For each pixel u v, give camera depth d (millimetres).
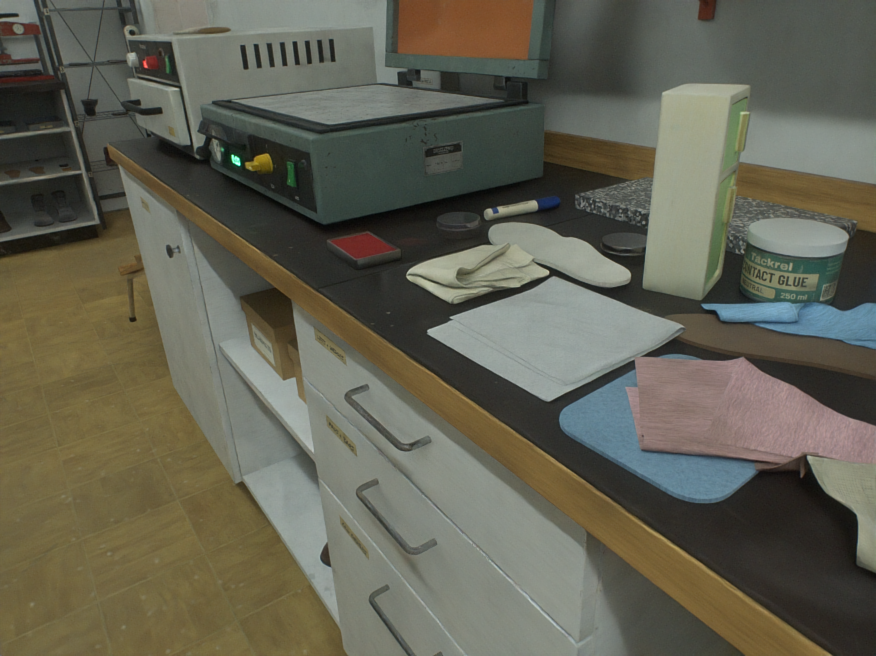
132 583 1518
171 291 1668
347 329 720
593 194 1018
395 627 913
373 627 1001
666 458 454
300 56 1487
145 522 1702
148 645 1366
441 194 1051
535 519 536
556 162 1319
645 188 1038
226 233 1025
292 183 976
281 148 998
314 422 964
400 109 1070
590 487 442
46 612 1453
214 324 1490
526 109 1091
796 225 692
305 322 875
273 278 889
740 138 663
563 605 536
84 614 1444
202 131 1059
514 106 1093
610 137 1234
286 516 1529
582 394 541
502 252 805
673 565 394
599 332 630
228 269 1466
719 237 713
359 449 837
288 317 1331
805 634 334
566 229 937
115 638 1384
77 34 4087
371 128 948
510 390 551
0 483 1873
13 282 3350
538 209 1014
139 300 3063
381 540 862
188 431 2070
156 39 1458
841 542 384
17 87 3425
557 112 1329
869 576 361
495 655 670
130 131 4434
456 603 715
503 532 586
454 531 670
